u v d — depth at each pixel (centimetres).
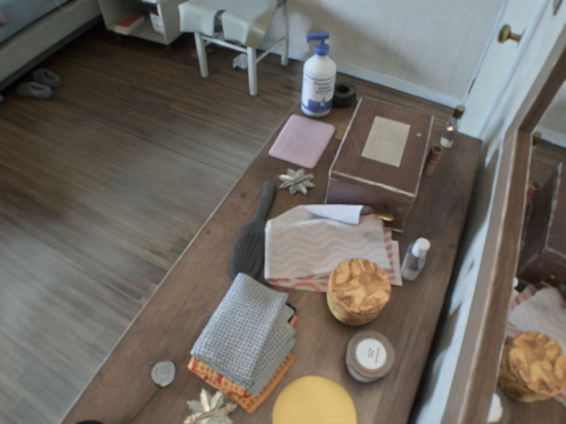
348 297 58.3
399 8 198.3
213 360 55.4
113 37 273.5
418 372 58.8
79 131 212.0
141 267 161.3
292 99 227.6
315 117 94.4
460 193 80.4
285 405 43.7
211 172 193.1
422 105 225.5
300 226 72.3
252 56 207.9
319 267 68.5
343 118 94.3
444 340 60.2
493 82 122.7
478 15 181.4
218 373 56.3
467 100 202.4
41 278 157.5
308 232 72.1
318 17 224.5
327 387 44.9
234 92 231.6
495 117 94.1
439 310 65.0
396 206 69.3
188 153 201.0
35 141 207.7
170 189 186.5
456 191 80.7
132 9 267.4
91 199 182.9
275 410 43.4
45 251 165.4
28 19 209.5
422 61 214.2
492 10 176.3
